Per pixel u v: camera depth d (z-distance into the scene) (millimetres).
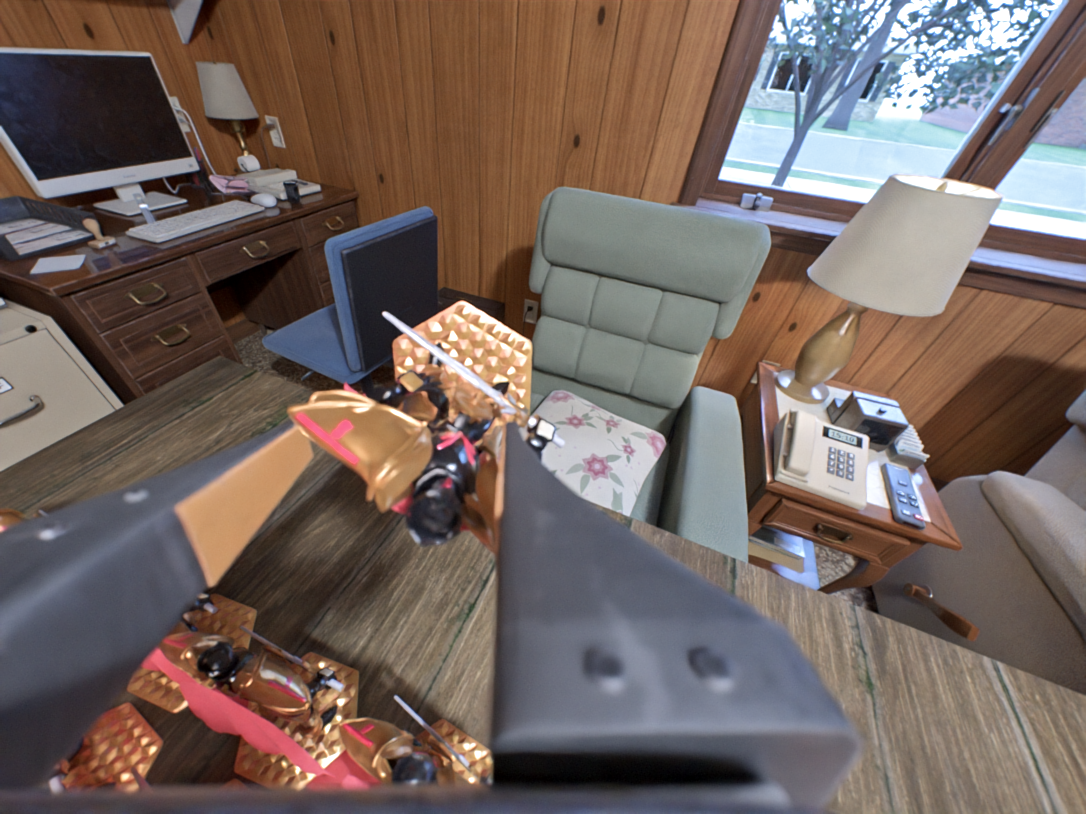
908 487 937
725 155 1424
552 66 1318
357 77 1566
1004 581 931
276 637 339
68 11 1306
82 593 59
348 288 1085
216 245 1376
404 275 1256
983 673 360
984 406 1457
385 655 335
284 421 524
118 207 1428
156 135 1462
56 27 1294
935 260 839
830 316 1464
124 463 457
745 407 1379
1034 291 1207
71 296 1068
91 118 1298
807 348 1136
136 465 456
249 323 2218
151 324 1256
